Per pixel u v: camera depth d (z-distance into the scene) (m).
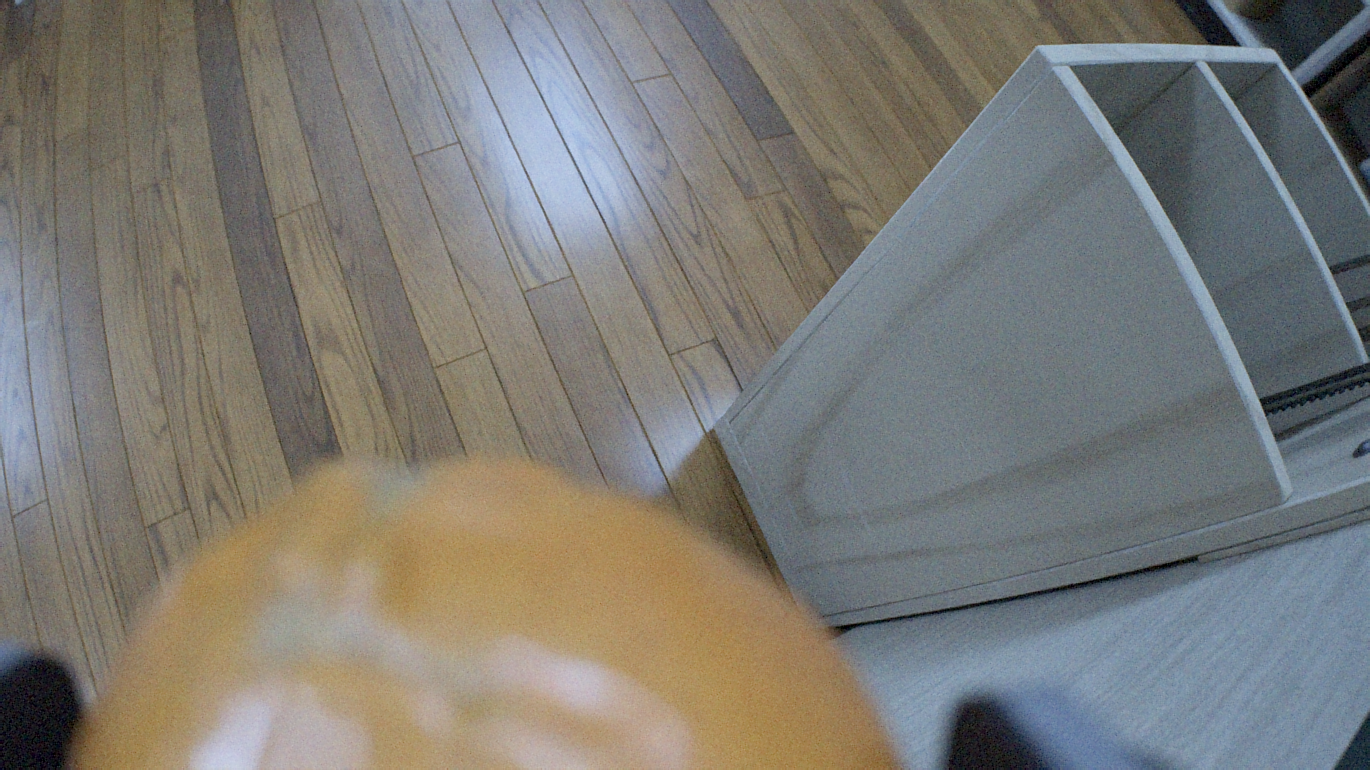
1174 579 0.293
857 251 0.892
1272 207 0.301
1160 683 0.204
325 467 0.053
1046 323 0.337
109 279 0.716
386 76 0.843
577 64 0.894
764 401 0.667
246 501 0.693
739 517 0.781
